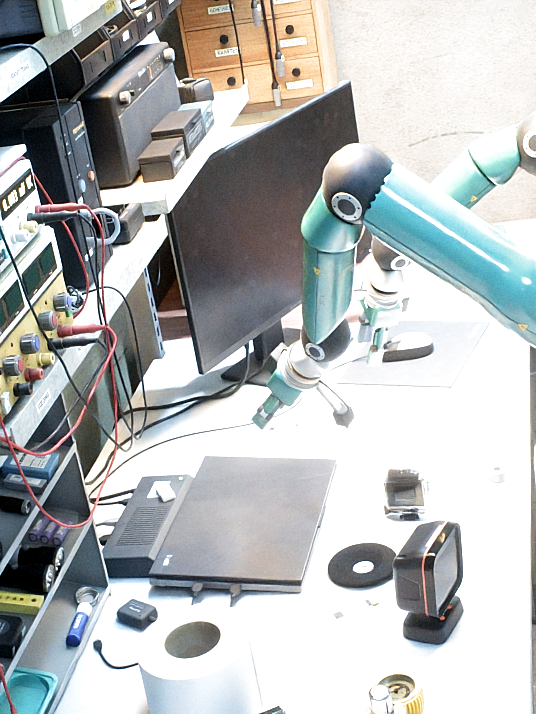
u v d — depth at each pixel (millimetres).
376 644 1804
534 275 1547
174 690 1648
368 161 1549
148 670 1665
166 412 2582
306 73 2994
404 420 2374
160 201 1975
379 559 1969
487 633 1783
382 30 3125
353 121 2723
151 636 1728
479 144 1962
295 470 2221
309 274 1694
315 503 2121
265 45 2985
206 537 2061
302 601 1926
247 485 2192
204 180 2358
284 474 2213
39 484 1818
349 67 3176
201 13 2982
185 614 1759
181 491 2210
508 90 3129
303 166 2598
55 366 1502
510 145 1929
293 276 2610
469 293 1576
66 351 1538
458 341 2627
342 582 1933
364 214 1561
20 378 1443
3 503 1771
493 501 2077
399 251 1581
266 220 2519
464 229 1552
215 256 2406
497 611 1822
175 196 2018
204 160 2199
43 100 1958
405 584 1751
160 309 3141
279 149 2528
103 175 2062
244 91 2519
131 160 2063
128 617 1940
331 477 2191
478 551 1961
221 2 2963
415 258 1574
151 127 2180
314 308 1732
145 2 2327
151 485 2244
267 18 2959
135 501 2204
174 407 2595
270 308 2560
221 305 2436
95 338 1514
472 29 3086
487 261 1550
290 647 1832
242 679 1676
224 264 2430
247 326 2507
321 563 2006
